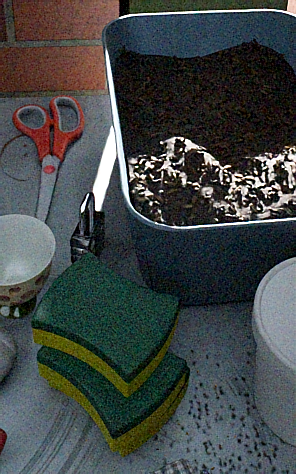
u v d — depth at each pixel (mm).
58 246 639
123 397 470
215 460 491
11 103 805
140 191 558
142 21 749
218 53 771
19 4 804
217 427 510
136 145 652
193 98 722
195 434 506
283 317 474
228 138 655
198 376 542
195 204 563
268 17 769
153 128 680
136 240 548
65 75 867
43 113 775
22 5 805
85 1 811
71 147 749
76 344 481
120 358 463
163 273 554
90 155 740
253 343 567
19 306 576
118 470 483
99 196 692
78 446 495
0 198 684
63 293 502
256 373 508
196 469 485
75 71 865
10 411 513
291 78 761
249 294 587
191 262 538
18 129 760
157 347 473
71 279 512
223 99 720
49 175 701
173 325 494
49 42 837
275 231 522
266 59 766
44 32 829
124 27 745
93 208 603
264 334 459
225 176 588
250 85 744
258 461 492
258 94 737
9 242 586
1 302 544
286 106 722
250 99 732
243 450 498
